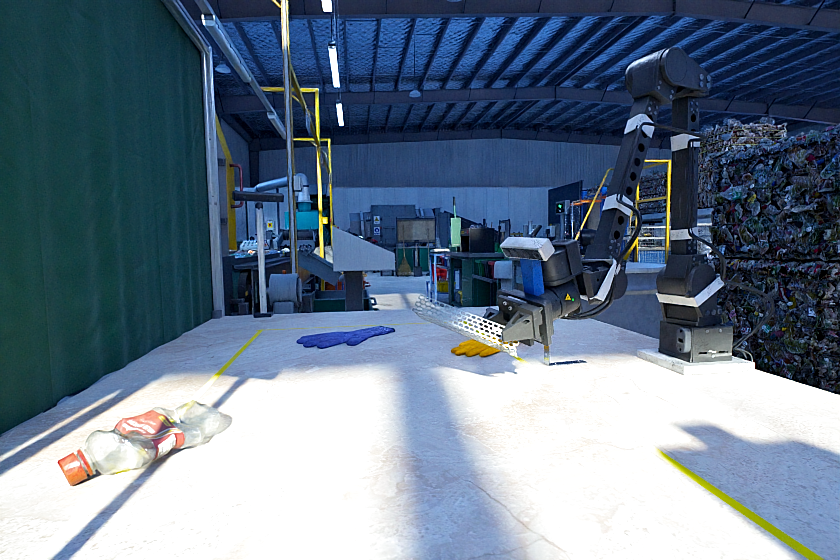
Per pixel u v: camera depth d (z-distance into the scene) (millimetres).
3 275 667
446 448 587
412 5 14745
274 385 860
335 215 19113
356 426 662
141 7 1159
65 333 819
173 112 1354
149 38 1197
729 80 24152
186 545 405
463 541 404
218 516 447
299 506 462
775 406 714
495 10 15077
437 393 800
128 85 1072
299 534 418
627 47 20696
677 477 507
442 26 17725
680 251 919
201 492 491
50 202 785
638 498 467
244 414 716
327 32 17571
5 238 672
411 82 23753
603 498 468
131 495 488
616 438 608
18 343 692
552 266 758
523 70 23098
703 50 20718
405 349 1133
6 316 670
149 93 1191
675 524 424
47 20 789
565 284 784
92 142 921
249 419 695
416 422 673
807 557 377
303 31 17364
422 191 19477
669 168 5628
